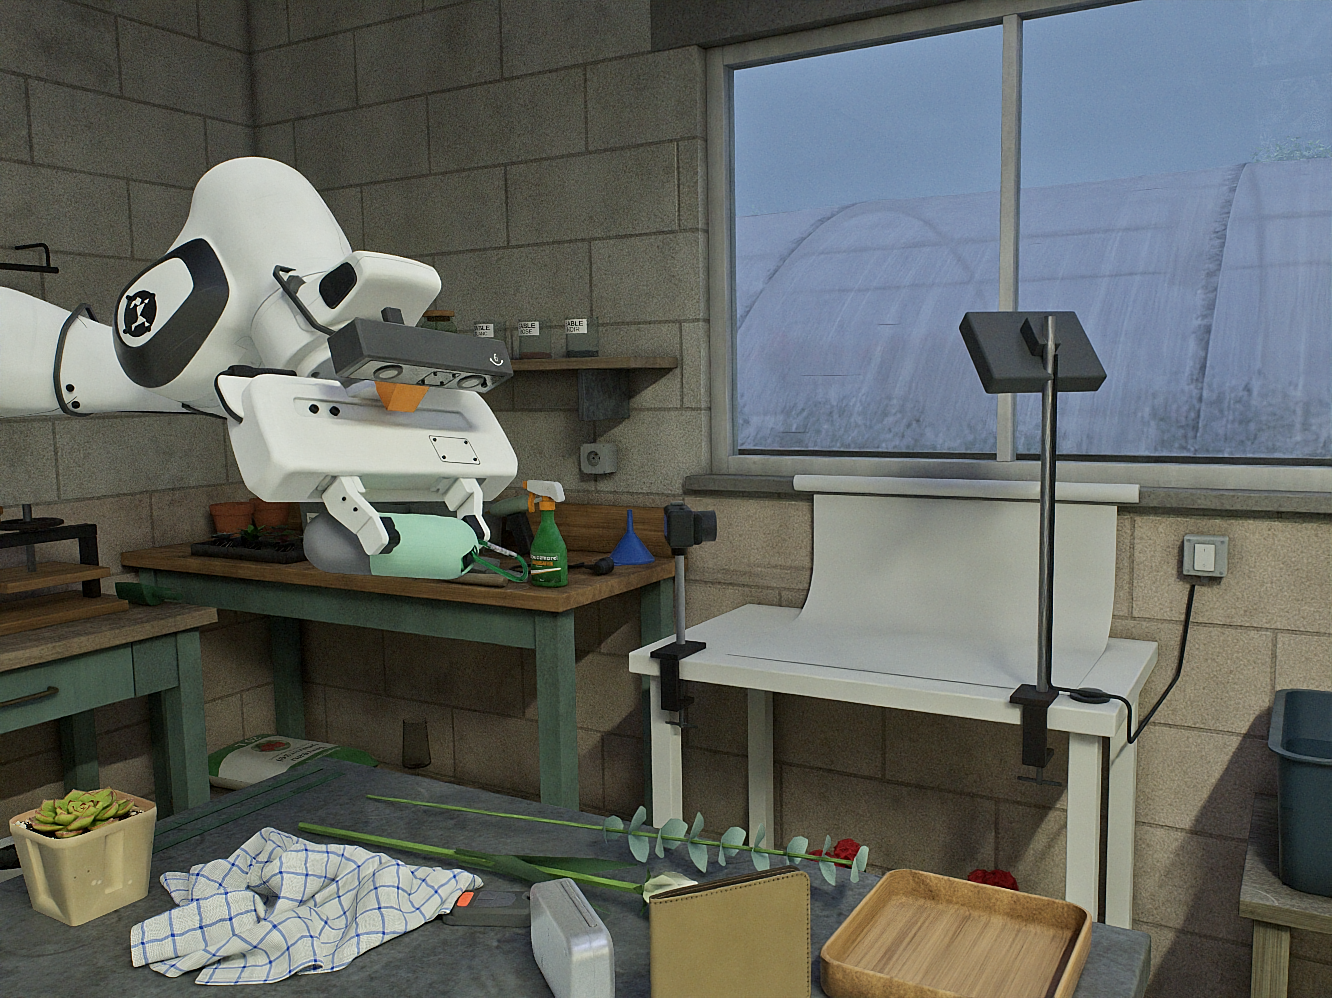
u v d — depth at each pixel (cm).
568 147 277.4
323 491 68.0
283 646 336.4
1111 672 198.4
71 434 287.3
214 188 76.5
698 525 213.3
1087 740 179.9
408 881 90.9
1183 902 223.7
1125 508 221.3
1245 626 212.8
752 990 74.9
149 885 97.6
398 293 71.6
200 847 105.5
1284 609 209.2
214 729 328.6
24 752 280.1
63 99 281.9
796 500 256.7
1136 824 226.7
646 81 264.6
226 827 110.1
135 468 303.2
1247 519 210.6
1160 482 221.7
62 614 246.8
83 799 95.2
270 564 273.2
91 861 90.3
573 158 277.0
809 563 256.8
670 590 271.2
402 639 323.8
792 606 260.1
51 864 89.4
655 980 72.6
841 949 81.6
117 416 298.1
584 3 270.8
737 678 207.6
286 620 336.3
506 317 292.6
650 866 99.6
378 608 257.7
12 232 272.3
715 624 243.1
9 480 274.1
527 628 236.4
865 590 245.3
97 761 287.1
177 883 95.8
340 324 71.4
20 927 90.4
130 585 264.7
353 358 64.7
